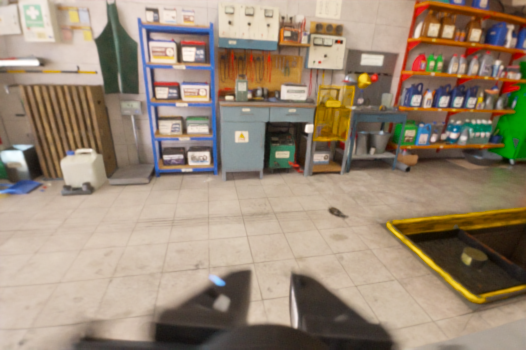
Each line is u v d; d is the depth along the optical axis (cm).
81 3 238.1
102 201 229.5
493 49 345.4
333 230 203.7
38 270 149.0
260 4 270.7
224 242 183.7
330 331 9.4
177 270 156.0
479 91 354.1
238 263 164.4
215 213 219.9
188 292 140.9
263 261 167.2
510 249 315.0
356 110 300.0
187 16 240.5
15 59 239.0
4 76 245.9
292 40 272.7
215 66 285.0
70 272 149.3
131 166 290.3
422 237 215.7
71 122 251.5
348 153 324.7
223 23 253.9
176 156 286.7
